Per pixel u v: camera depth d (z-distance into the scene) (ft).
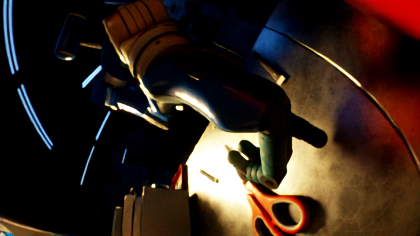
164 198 1.137
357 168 0.213
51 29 2.308
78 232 3.106
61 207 4.015
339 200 0.230
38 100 2.780
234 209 0.646
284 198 0.372
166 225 0.964
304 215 0.285
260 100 0.228
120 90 1.618
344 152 0.261
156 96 0.353
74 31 1.029
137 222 0.920
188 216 1.099
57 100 4.152
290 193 0.391
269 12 5.010
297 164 0.402
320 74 0.369
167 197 1.156
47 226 1.377
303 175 0.368
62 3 2.136
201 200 1.065
